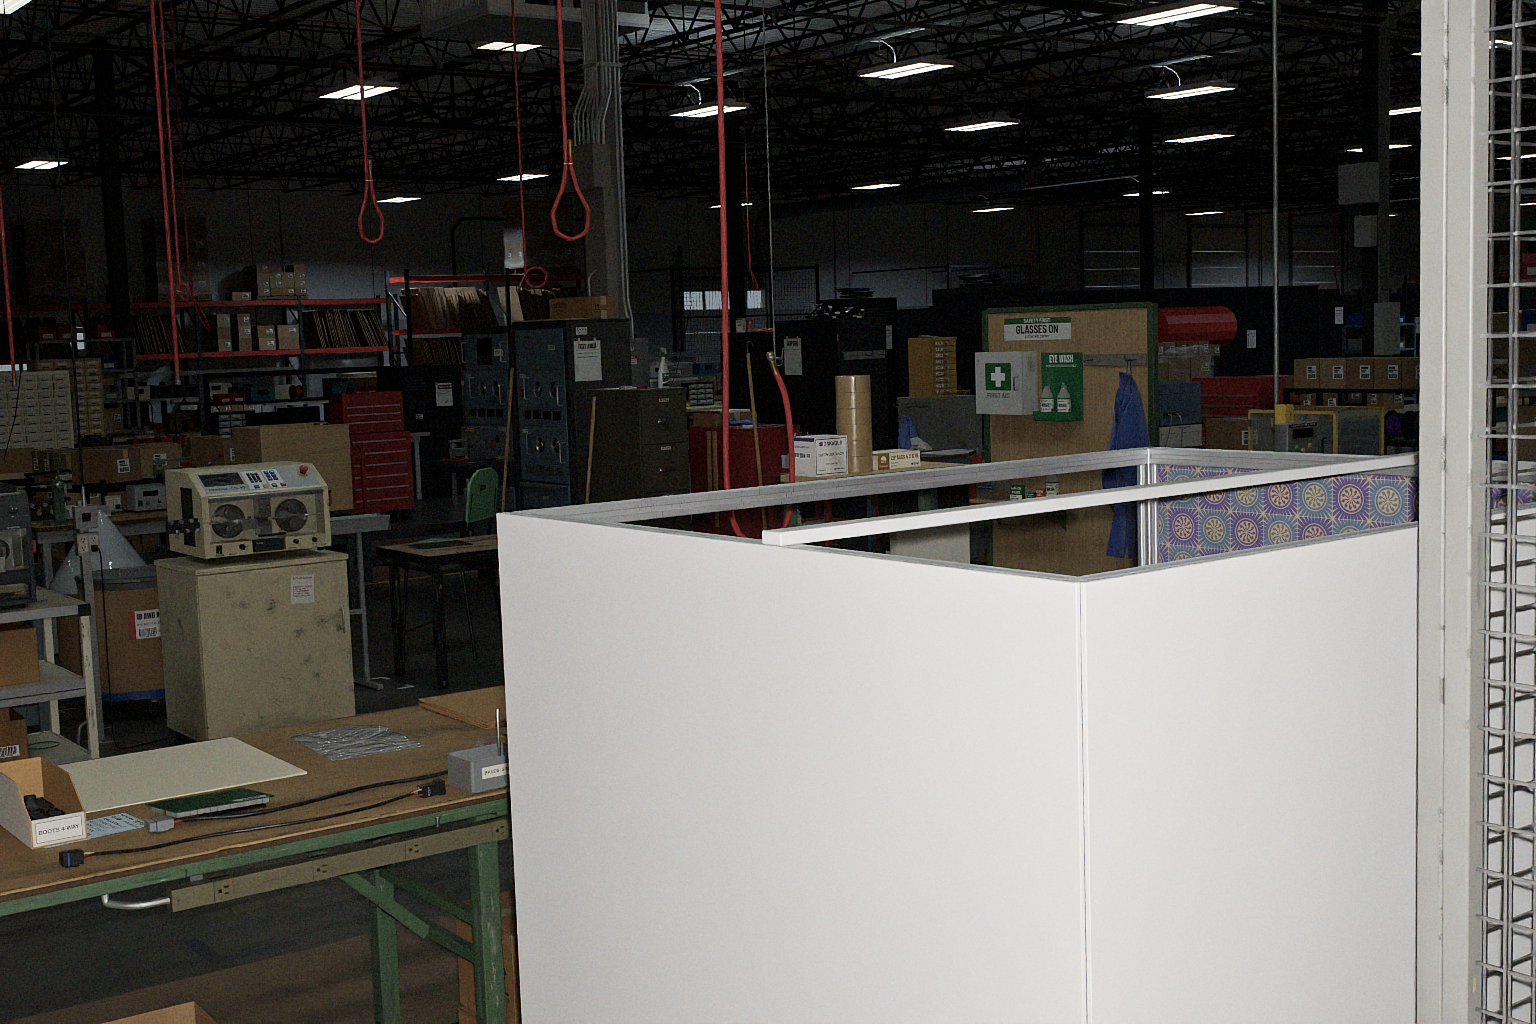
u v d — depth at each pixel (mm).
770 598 2080
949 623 1844
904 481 3031
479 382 13407
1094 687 1717
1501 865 2198
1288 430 7933
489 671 9916
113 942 5583
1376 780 2020
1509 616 1790
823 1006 2072
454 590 13172
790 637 2057
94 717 7471
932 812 1891
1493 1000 2206
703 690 2205
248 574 8071
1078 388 9433
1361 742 1997
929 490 5690
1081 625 1708
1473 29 1753
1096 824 1731
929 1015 1925
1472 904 1850
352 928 5638
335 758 4127
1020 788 1784
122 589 8858
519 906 2629
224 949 5483
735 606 2136
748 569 2109
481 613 12022
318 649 8294
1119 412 9025
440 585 9400
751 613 2112
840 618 1983
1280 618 1891
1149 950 1792
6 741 7394
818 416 13556
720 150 5041
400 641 9862
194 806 3622
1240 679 1855
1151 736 1773
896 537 5338
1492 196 1863
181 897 3395
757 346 14077
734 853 2185
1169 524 3417
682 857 2276
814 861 2060
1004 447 9928
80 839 3505
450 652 10562
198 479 8072
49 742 7746
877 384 13538
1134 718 1756
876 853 1971
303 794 3807
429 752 4156
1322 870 1966
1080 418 9441
